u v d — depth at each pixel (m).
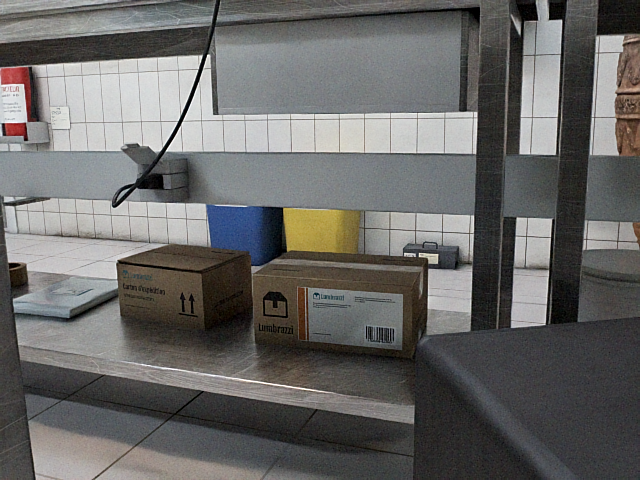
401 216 2.806
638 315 1.088
